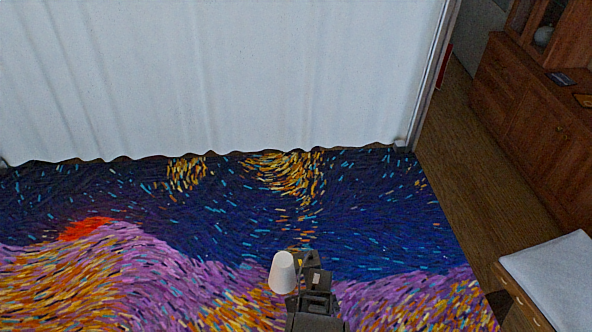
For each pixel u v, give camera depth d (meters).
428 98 1.536
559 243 1.847
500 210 2.604
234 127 1.600
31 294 1.200
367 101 1.575
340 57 1.435
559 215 2.450
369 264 1.324
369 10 1.340
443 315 1.211
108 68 1.348
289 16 1.307
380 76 1.520
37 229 1.362
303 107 1.567
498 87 2.936
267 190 1.530
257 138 1.636
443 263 1.339
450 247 1.385
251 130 1.605
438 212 1.492
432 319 1.201
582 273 1.735
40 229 1.362
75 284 1.229
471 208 2.606
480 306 1.237
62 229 1.366
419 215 1.478
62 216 1.404
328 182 1.573
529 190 2.741
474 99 3.241
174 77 1.423
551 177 2.504
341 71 1.476
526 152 2.707
